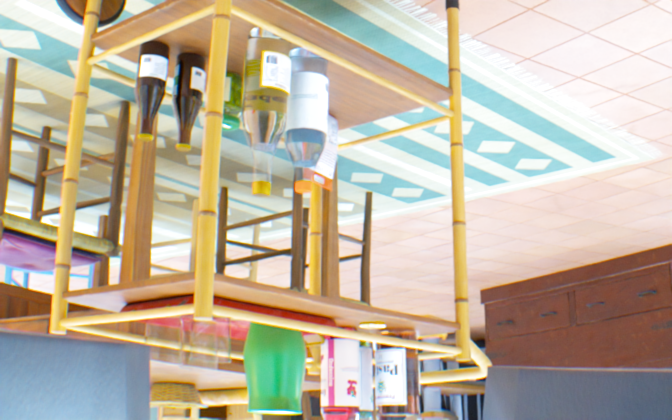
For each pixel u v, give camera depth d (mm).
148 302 1524
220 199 3408
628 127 3022
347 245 4283
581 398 75
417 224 3978
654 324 4456
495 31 2365
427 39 2382
